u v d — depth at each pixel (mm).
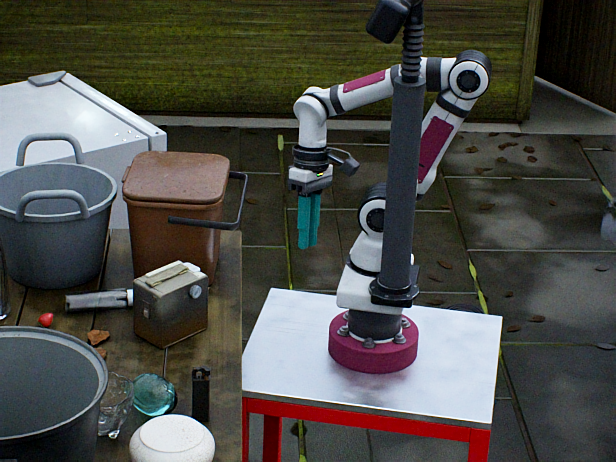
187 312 2446
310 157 2386
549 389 3868
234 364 2397
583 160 5384
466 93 2300
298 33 5458
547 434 3666
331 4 5413
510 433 3662
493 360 2569
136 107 5554
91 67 5471
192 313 2457
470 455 2417
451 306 3649
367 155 5329
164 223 2562
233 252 2781
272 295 2755
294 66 5517
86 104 3329
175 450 2026
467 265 4530
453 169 5243
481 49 5531
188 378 2350
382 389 2461
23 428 2134
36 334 2086
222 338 2475
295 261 4497
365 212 2420
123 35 5421
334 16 5435
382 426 2425
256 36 5454
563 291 4400
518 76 5590
